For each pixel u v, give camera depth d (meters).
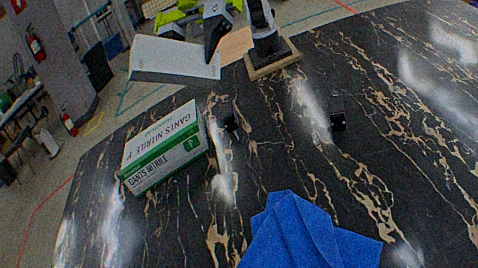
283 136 0.600
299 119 0.635
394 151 0.556
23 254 1.030
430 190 0.491
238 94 0.727
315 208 0.456
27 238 1.136
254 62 0.778
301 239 0.427
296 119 0.635
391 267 0.404
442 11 1.059
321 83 0.727
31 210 1.341
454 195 0.481
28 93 1.635
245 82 0.765
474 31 0.931
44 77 1.557
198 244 0.431
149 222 0.458
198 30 3.180
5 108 1.532
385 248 0.425
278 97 0.699
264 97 0.705
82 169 0.574
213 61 0.369
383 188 0.499
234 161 0.559
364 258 0.410
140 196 0.502
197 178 0.532
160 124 0.547
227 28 0.359
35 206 1.377
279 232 0.430
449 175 0.510
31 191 1.508
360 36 0.906
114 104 2.353
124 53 3.532
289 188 0.507
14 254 1.003
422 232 0.439
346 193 0.495
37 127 2.498
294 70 0.783
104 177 0.547
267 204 0.483
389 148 0.562
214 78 0.371
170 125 0.541
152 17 4.653
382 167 0.530
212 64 0.367
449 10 1.070
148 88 2.441
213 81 0.382
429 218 0.454
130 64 0.270
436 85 0.700
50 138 1.765
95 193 0.510
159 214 0.471
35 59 1.336
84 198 0.498
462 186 0.492
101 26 4.058
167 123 0.547
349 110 0.646
